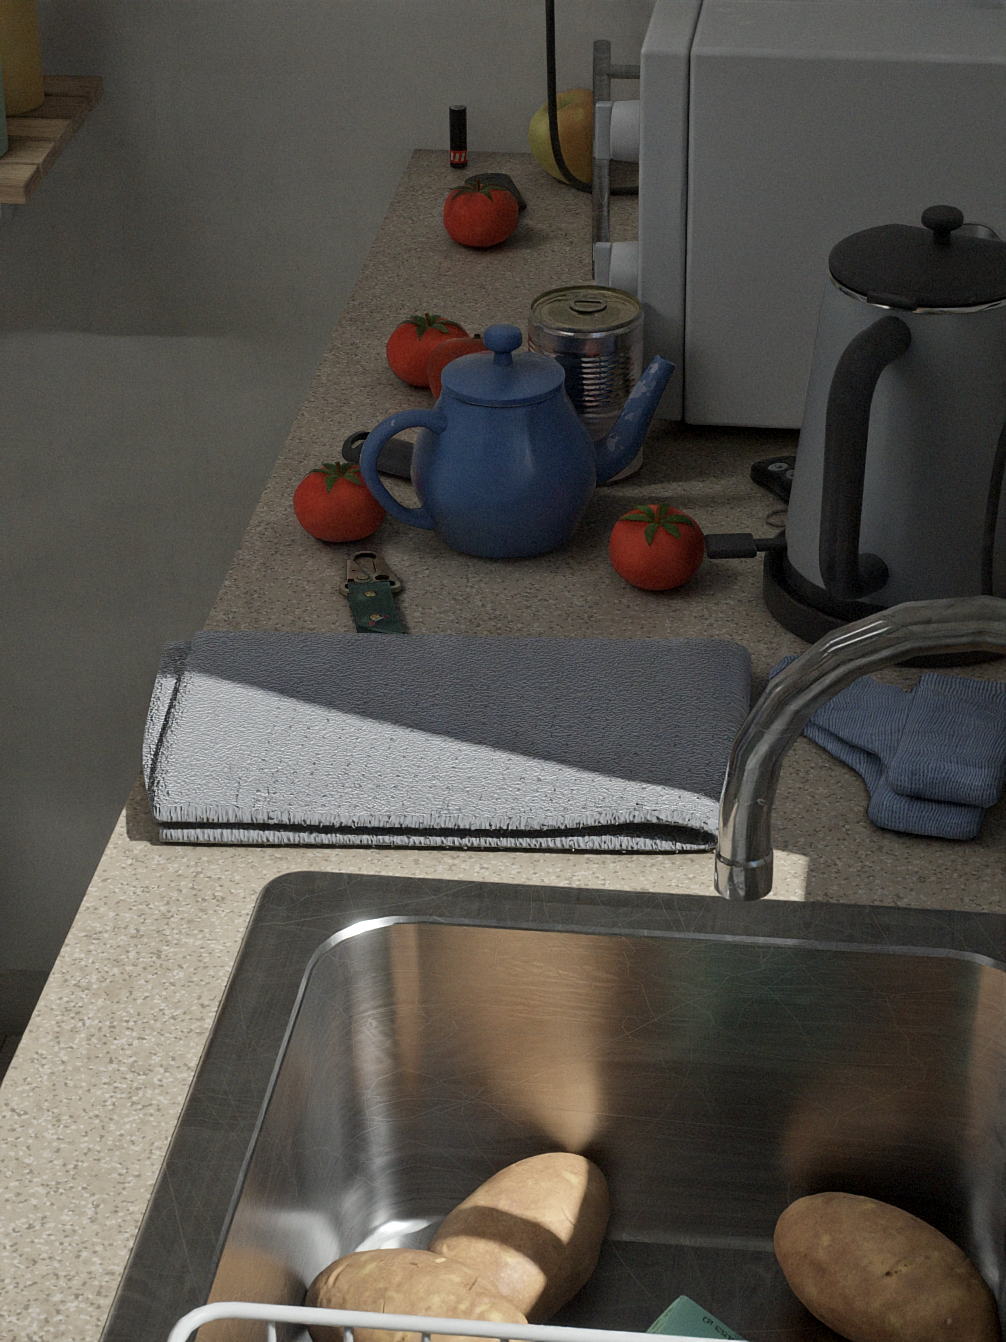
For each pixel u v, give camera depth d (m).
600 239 2.282
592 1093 1.727
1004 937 1.675
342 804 1.763
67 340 2.821
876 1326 1.635
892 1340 1.632
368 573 2.038
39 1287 1.447
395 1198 1.762
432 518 2.052
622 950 1.688
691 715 1.836
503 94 2.666
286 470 2.168
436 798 1.766
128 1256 1.465
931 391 1.869
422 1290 1.589
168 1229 1.475
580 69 2.648
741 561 2.048
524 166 2.659
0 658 2.982
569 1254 1.674
